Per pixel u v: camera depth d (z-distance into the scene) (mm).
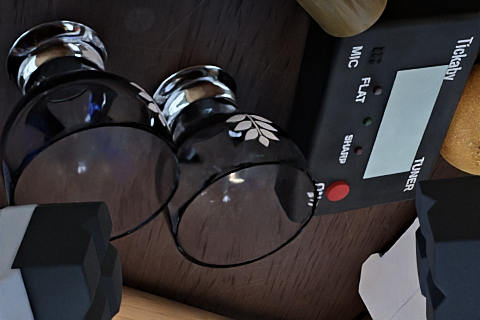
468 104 406
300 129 385
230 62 366
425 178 422
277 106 394
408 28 347
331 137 378
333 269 503
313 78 365
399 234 500
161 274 452
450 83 379
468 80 407
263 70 375
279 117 399
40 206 126
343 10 317
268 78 380
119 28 335
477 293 114
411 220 494
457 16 353
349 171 399
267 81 381
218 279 472
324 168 391
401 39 350
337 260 498
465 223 112
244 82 377
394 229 495
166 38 346
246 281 482
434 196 118
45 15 320
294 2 355
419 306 470
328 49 348
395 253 490
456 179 121
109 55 342
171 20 341
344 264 503
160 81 360
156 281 455
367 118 376
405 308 478
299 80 381
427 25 350
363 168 401
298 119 386
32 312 118
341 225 475
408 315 475
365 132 383
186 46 352
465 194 118
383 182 413
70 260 115
